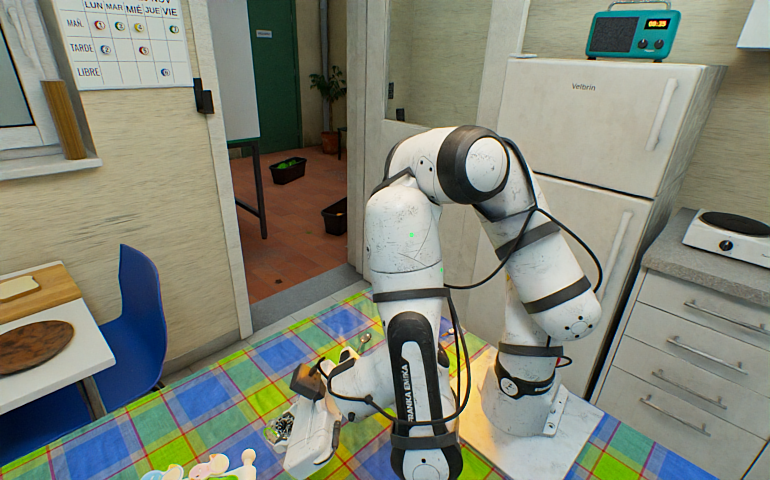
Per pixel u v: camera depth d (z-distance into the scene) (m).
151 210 1.581
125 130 1.426
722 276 1.105
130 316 1.460
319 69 5.919
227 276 1.938
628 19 1.304
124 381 1.263
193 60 1.510
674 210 1.647
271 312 2.348
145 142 1.485
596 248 1.308
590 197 1.274
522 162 0.594
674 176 1.321
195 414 0.840
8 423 1.116
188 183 1.651
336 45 5.698
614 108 1.154
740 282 1.078
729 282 1.087
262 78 5.328
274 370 0.962
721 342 1.176
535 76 1.284
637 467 0.767
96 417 1.055
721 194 1.525
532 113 1.326
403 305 0.521
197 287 1.840
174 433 0.798
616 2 1.340
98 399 1.045
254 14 4.974
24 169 1.217
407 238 0.513
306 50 5.660
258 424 0.824
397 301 0.525
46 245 1.370
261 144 5.642
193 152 1.624
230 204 1.808
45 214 1.339
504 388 0.795
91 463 0.735
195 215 1.718
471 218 1.898
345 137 6.152
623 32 1.323
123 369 1.316
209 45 1.522
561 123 1.270
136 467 0.732
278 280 2.658
